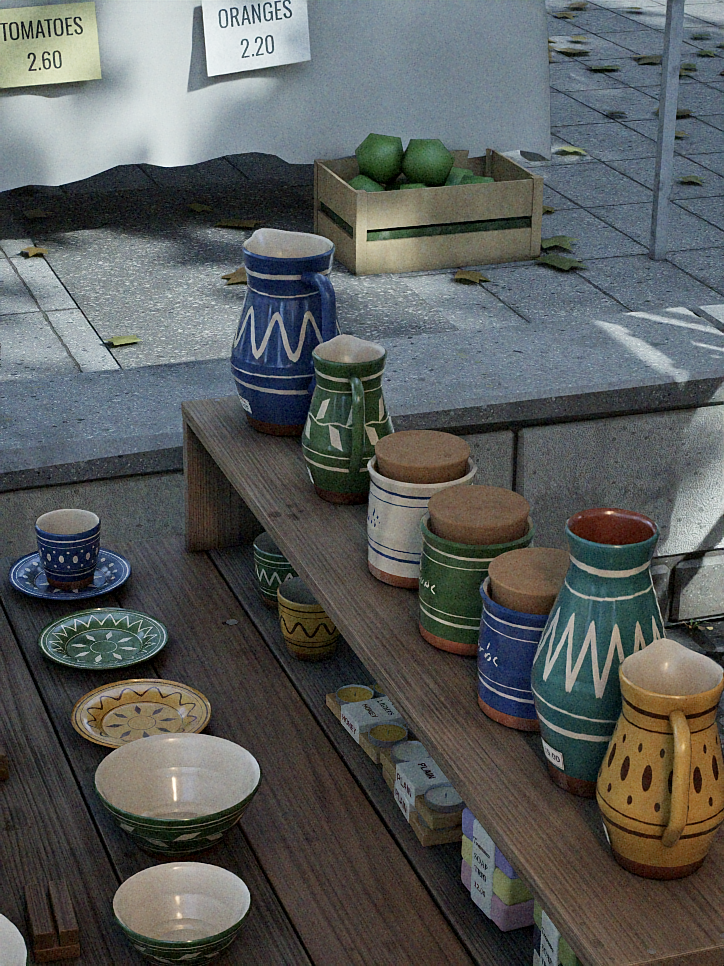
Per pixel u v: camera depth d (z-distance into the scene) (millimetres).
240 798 1848
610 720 1535
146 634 2183
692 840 1460
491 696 1679
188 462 2354
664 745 1440
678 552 3859
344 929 1733
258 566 2251
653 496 3792
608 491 3756
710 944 1418
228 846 1844
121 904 1683
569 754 1566
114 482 3427
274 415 2227
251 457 2194
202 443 2270
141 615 2216
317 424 2053
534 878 1490
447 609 1776
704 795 1451
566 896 1468
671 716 1423
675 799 1405
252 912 1753
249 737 2018
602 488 3749
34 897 1720
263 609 2268
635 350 3829
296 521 2046
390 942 1718
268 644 2200
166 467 3439
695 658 1479
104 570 2332
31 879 1794
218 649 2183
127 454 3407
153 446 3422
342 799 1918
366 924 1740
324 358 2073
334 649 2167
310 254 2245
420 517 1875
